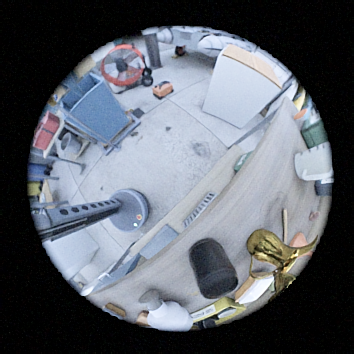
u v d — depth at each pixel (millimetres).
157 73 1223
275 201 198
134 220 793
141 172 1053
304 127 207
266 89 478
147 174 1053
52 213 204
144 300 121
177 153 1084
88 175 1027
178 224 860
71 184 1002
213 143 1110
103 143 971
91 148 1062
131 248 818
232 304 131
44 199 695
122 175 1043
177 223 861
